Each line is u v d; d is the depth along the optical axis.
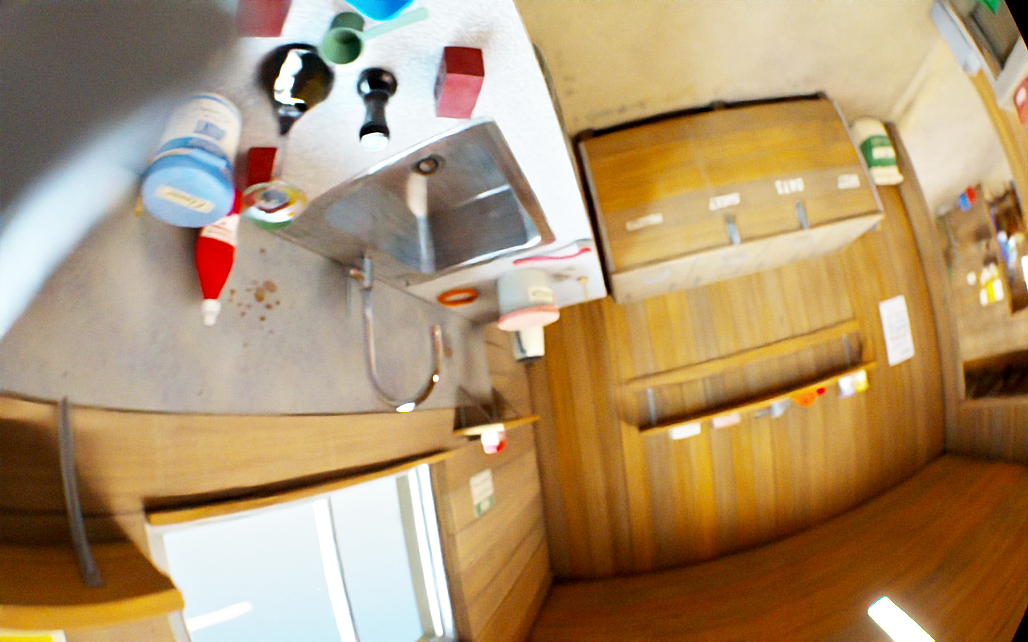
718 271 1.863
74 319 0.254
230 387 0.534
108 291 0.318
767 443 1.841
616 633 1.429
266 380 0.619
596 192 1.797
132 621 0.137
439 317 1.398
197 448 0.444
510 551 1.616
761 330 1.949
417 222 1.080
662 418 2.111
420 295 1.256
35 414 0.167
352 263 0.910
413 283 1.131
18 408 0.136
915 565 0.634
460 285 1.228
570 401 2.327
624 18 1.179
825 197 1.347
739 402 1.948
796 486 1.715
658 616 1.465
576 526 2.193
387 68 0.393
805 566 1.275
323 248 0.801
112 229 0.324
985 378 2.897
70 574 0.116
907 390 1.420
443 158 0.857
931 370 1.319
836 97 1.401
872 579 0.813
